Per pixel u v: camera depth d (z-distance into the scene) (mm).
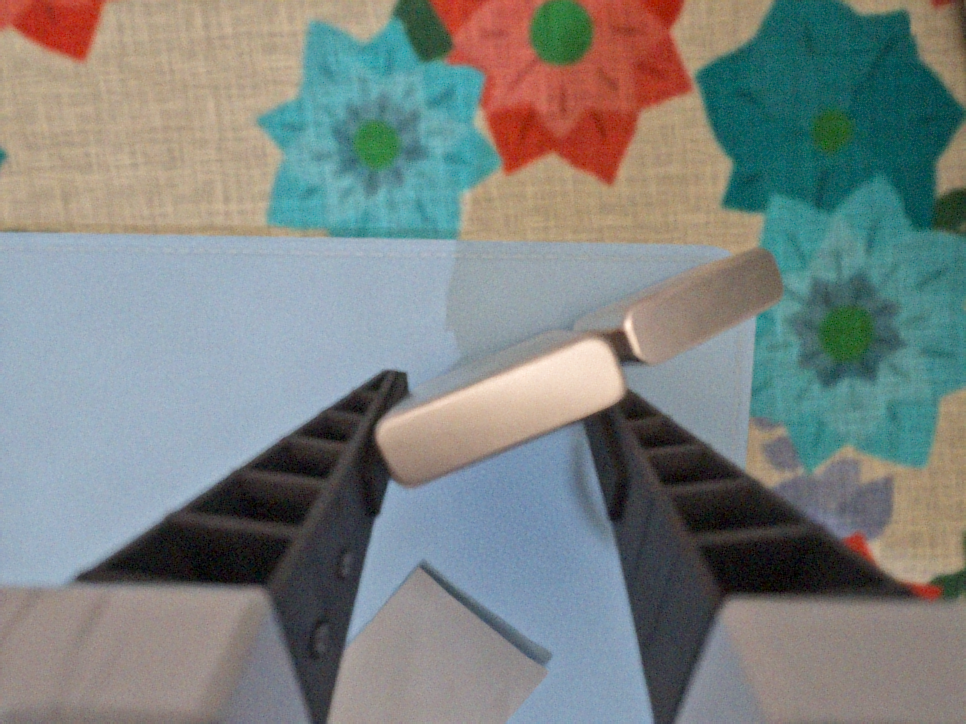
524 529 130
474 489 129
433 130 124
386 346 125
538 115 124
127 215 124
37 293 122
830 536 55
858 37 124
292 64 121
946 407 134
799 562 58
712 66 124
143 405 125
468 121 124
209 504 61
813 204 128
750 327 126
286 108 122
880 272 130
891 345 132
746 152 126
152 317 123
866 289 130
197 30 120
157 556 55
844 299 130
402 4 121
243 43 121
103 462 126
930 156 127
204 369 124
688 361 127
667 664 57
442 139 124
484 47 122
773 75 124
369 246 122
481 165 125
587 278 124
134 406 125
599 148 125
